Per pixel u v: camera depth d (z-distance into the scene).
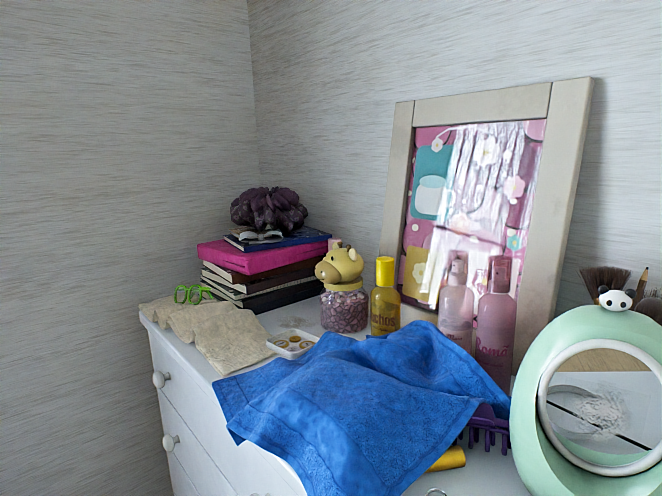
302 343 0.692
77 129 0.901
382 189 0.829
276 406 0.455
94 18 0.886
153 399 1.113
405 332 0.610
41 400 0.945
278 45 1.017
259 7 1.051
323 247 0.925
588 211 0.544
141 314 0.858
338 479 0.383
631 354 0.298
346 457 0.391
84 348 0.984
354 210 0.906
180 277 1.103
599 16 0.497
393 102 0.767
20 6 0.807
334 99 0.892
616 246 0.526
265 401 0.484
